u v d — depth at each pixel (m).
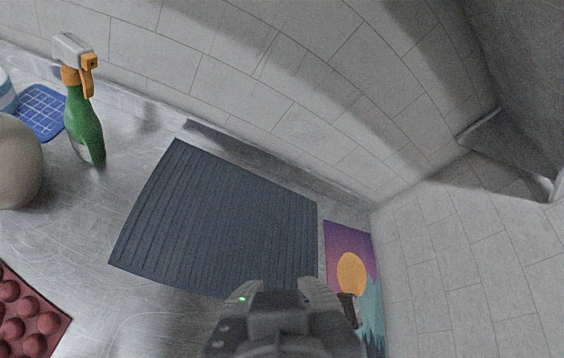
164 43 0.265
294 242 0.446
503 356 0.196
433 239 0.463
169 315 0.241
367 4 0.213
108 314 0.191
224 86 0.346
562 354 0.113
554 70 0.095
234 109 0.390
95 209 0.246
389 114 0.377
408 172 0.526
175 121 0.388
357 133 0.428
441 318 0.354
